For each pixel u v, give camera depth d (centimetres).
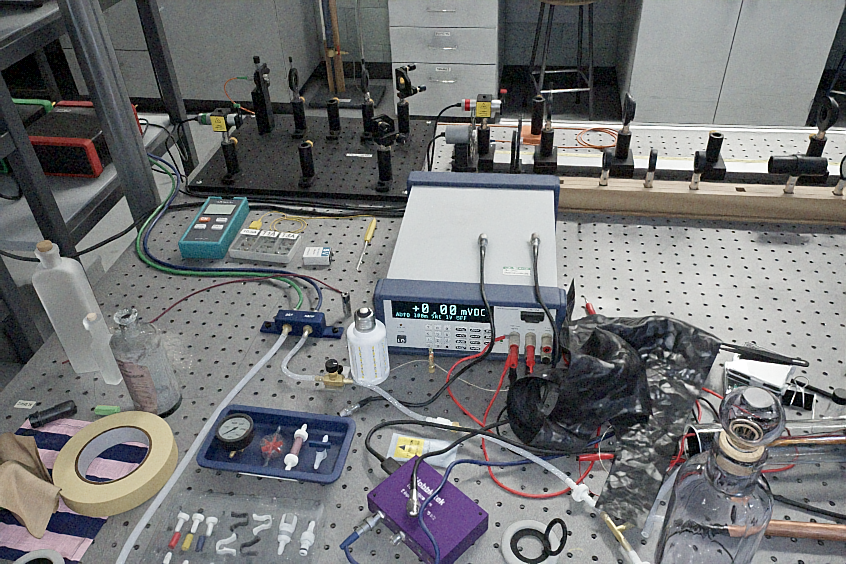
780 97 315.4
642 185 120.4
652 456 78.2
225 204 123.4
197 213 121.0
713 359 88.2
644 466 77.0
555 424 80.0
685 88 319.2
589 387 81.2
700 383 87.0
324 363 94.7
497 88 352.8
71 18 113.1
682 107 324.7
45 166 137.5
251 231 118.0
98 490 76.4
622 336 89.3
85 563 72.6
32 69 444.5
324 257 111.9
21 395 92.0
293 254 114.9
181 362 95.9
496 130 150.1
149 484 77.5
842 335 95.6
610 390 81.6
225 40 349.9
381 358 88.9
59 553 73.5
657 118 329.6
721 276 106.8
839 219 116.6
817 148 123.5
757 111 320.7
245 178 133.7
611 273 108.4
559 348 83.8
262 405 89.0
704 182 120.4
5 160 138.6
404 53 329.3
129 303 106.7
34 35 112.0
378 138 121.8
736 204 117.8
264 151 142.5
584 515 74.8
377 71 411.8
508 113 369.5
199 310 104.7
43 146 134.7
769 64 307.5
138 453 83.5
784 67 307.4
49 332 164.9
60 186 136.7
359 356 88.4
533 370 92.2
